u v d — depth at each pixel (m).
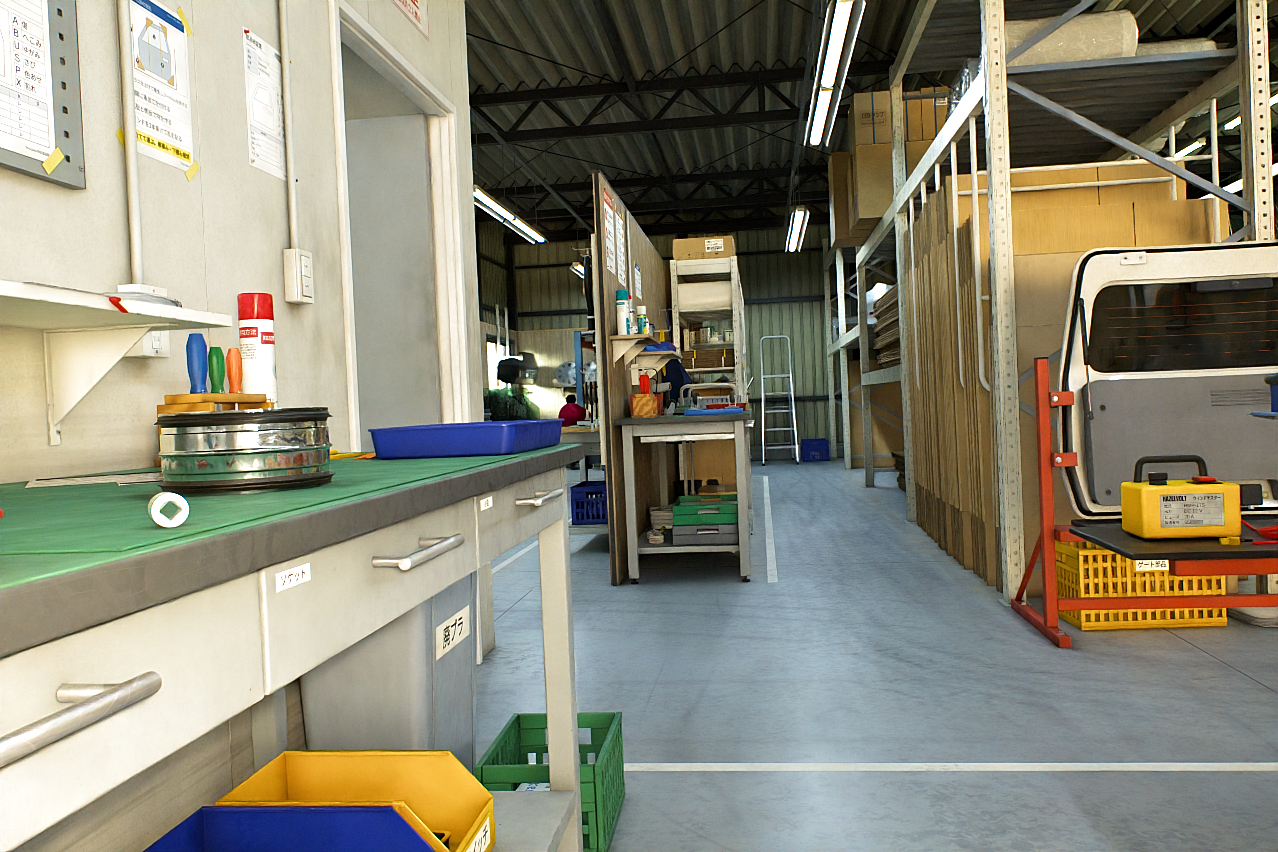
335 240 2.484
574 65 8.700
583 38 8.072
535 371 14.558
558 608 1.815
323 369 2.384
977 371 4.538
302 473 0.947
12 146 1.381
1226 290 3.486
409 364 3.482
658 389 5.851
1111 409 3.446
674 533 4.991
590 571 5.398
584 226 14.764
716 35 8.046
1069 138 5.343
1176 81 4.428
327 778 1.629
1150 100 4.616
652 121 8.944
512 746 2.225
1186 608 3.598
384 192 3.482
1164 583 3.600
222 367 1.733
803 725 2.710
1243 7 4.004
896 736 2.590
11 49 1.387
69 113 1.501
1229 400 3.445
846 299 14.326
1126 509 1.829
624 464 4.938
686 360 8.150
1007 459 4.067
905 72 6.731
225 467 0.906
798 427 14.447
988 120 4.068
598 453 6.053
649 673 3.302
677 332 8.067
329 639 0.830
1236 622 3.636
